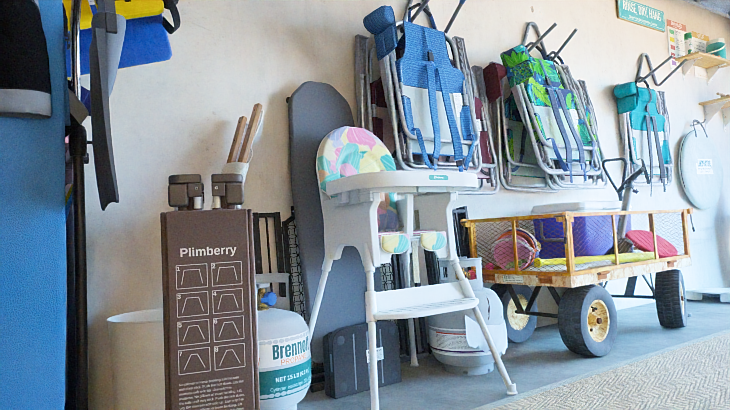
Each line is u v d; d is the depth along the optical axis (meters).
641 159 3.534
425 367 2.197
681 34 4.168
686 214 2.810
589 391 1.759
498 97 2.717
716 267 4.174
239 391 1.266
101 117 1.216
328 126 2.187
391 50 2.167
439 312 1.625
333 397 1.842
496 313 2.043
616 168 3.519
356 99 2.328
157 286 1.835
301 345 1.676
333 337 1.853
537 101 2.798
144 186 1.839
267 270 2.068
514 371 2.065
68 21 1.424
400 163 2.182
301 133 2.105
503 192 2.879
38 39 1.191
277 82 2.163
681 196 3.969
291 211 2.054
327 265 1.883
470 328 1.982
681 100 4.093
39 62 1.186
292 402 1.650
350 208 1.762
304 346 1.692
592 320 2.236
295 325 1.683
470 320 1.993
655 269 2.558
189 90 1.956
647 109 3.678
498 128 2.808
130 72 1.847
